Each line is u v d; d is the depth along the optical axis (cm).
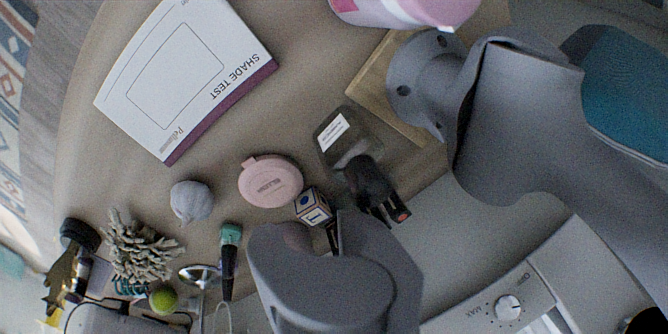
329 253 38.9
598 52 12.9
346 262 9.5
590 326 8.2
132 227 21.1
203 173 20.6
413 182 31.3
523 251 19.5
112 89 11.4
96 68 10.4
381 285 7.8
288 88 17.7
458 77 12.4
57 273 12.7
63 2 28.2
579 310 10.0
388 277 8.2
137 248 21.5
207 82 14.3
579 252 12.7
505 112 9.2
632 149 10.1
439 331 18.5
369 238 11.4
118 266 18.3
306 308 6.9
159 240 23.5
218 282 34.3
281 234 12.8
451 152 15.1
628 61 9.3
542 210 20.1
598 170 5.6
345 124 17.3
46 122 50.6
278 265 9.5
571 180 6.9
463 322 17.5
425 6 6.7
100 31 8.9
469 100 14.9
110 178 16.9
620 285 7.6
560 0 29.3
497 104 9.5
